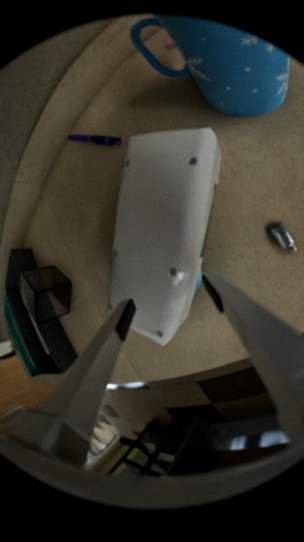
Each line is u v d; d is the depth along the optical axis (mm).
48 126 211
